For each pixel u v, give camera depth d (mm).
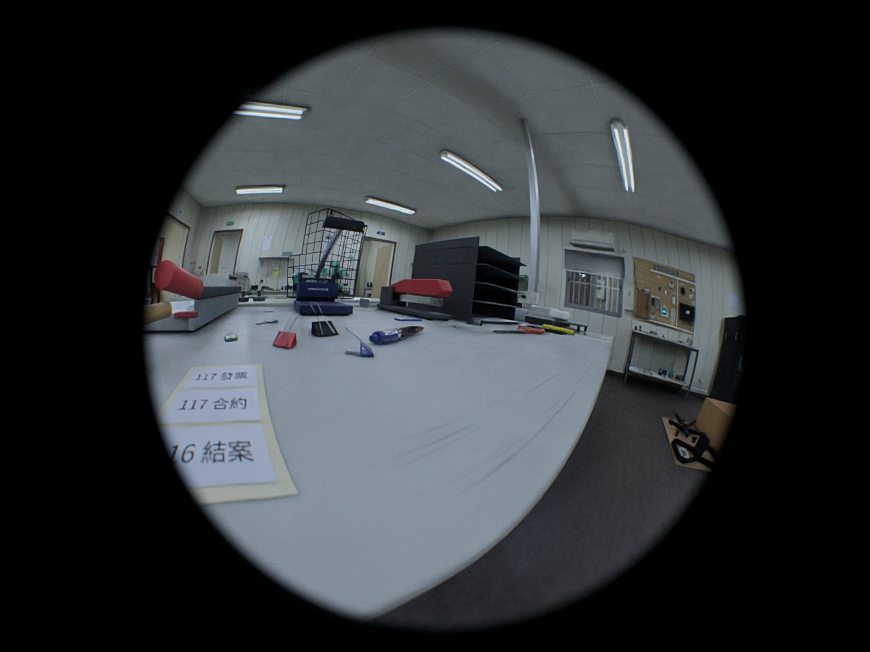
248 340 155
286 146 1122
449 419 104
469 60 380
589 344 455
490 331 470
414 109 1106
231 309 333
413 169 2546
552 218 3447
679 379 1451
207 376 58
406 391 131
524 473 63
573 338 542
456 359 220
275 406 75
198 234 1271
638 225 2041
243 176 1189
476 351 265
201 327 132
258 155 962
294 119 705
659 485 343
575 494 630
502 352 274
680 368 1553
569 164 1586
